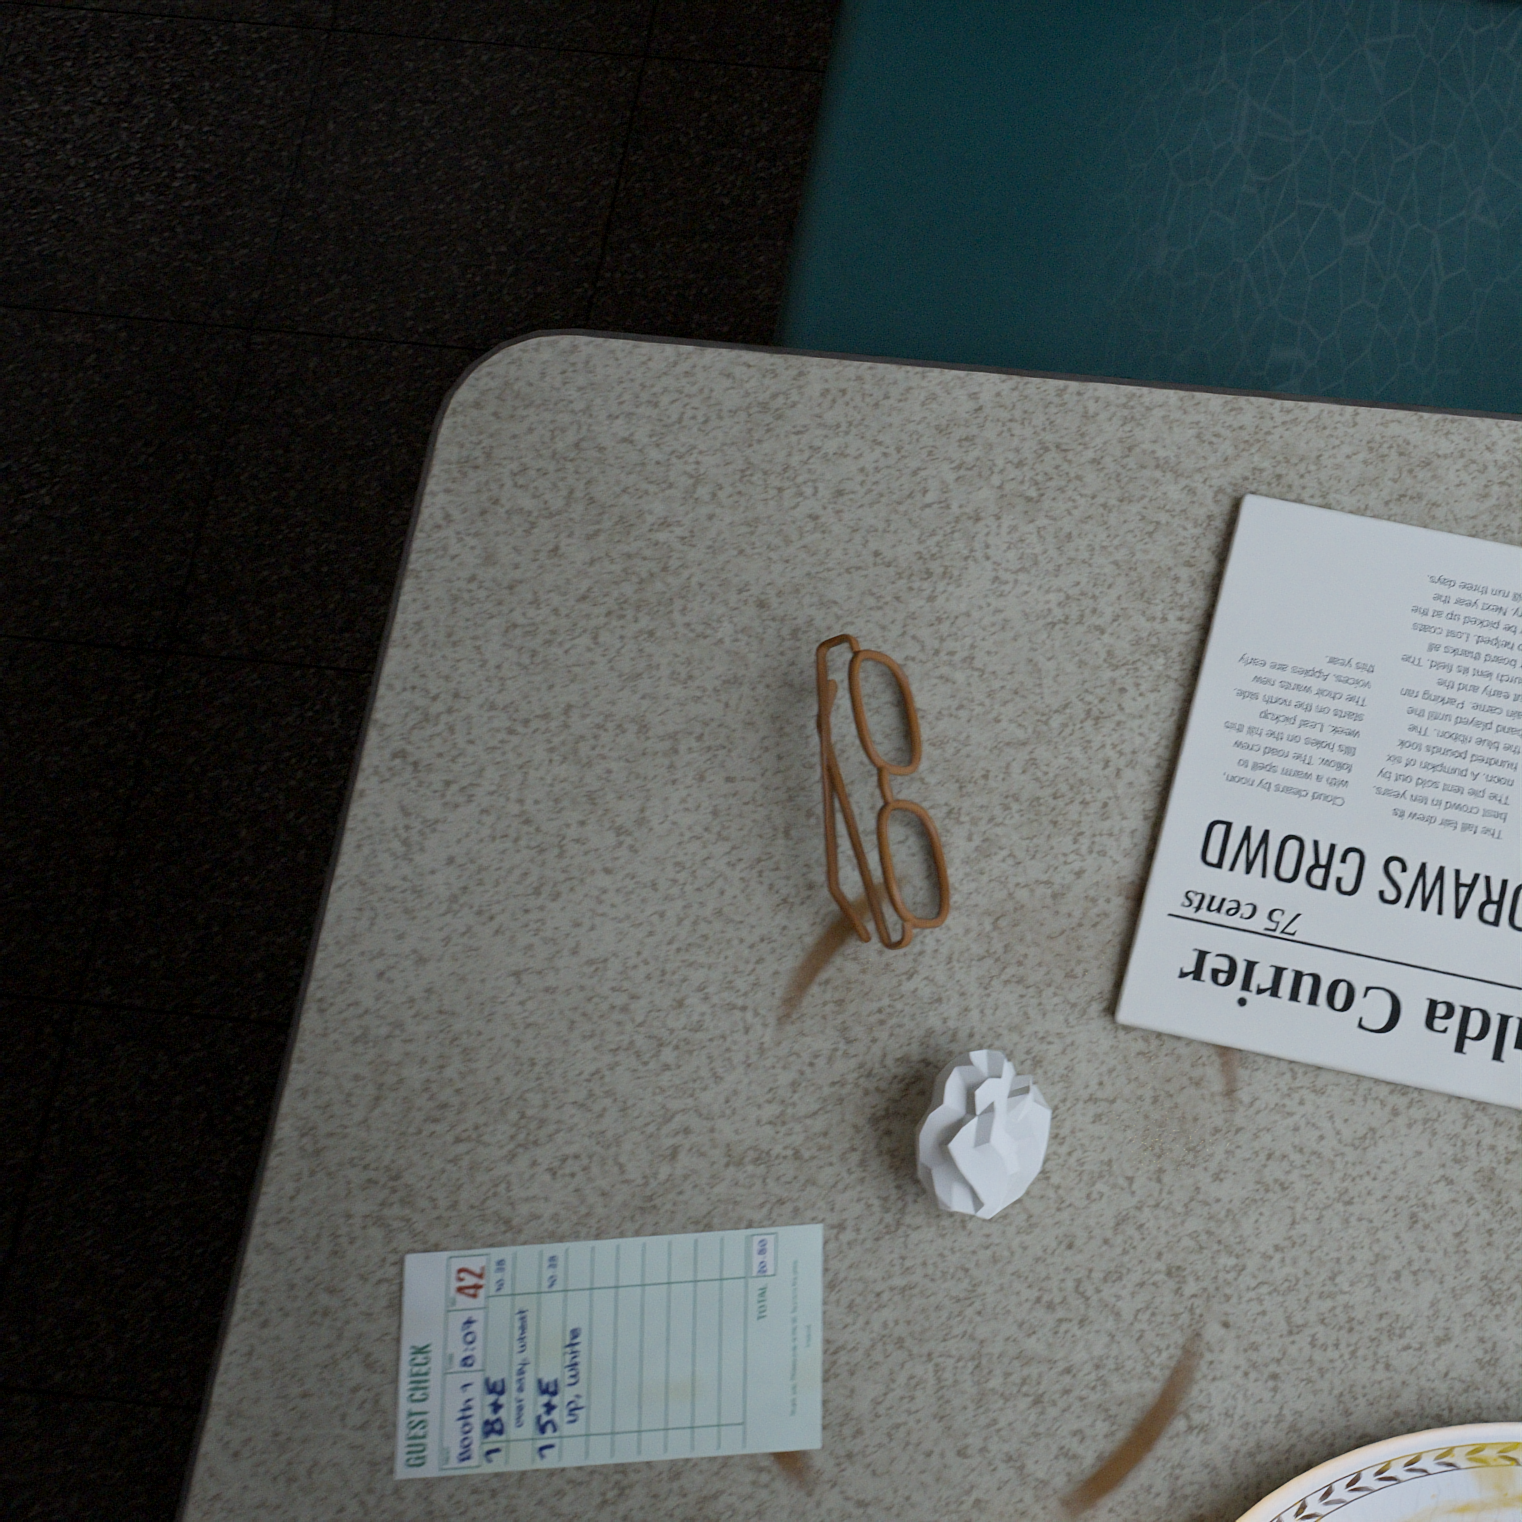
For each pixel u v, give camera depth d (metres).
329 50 1.695
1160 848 0.755
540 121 1.676
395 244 1.651
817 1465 0.712
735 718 0.778
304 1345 0.725
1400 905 0.749
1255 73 1.162
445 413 0.810
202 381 1.626
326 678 1.564
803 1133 0.740
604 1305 0.726
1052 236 1.140
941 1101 0.711
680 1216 0.734
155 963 1.514
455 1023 0.752
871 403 0.808
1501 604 0.776
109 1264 1.462
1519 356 1.117
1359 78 1.160
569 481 0.802
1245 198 1.143
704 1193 0.735
